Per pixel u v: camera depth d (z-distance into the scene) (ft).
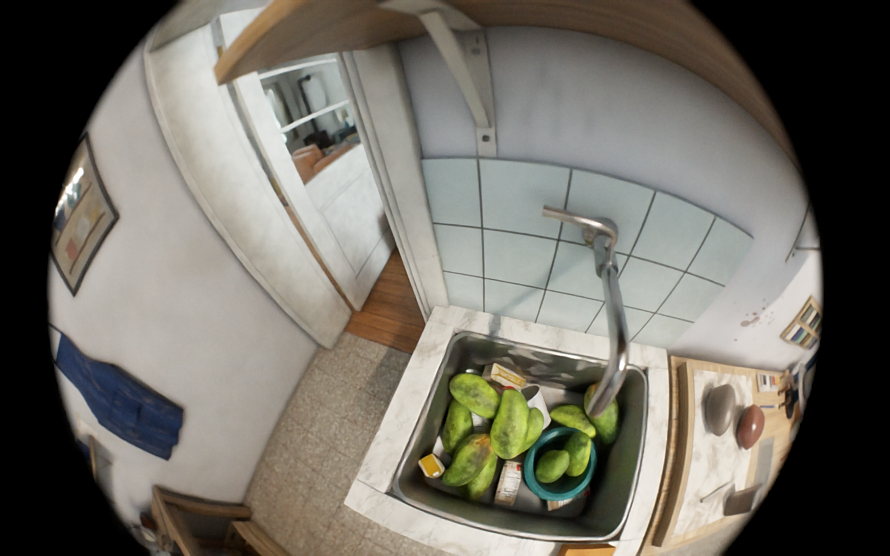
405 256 1.479
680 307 0.861
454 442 1.487
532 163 0.758
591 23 0.212
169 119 0.962
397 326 5.170
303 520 2.631
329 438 3.763
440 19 0.258
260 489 2.977
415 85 0.680
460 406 1.676
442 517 0.883
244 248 2.760
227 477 2.532
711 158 0.343
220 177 2.073
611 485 0.907
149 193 1.258
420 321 5.155
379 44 0.508
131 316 1.258
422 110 0.763
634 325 1.132
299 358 4.602
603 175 0.663
